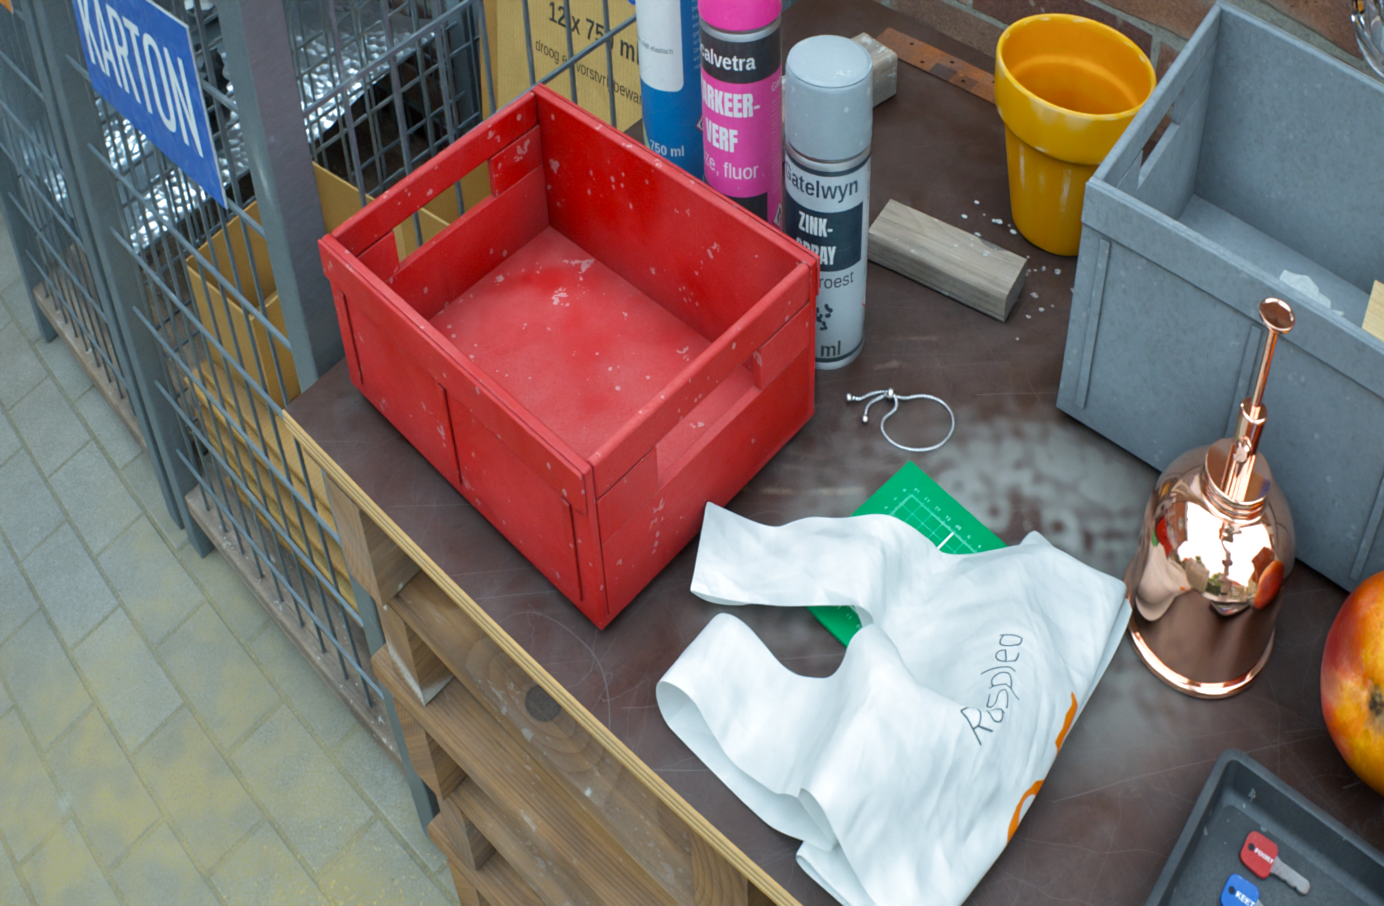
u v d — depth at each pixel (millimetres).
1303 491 776
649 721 769
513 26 1671
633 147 935
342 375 982
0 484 1829
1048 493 867
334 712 1543
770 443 882
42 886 1372
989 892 680
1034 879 682
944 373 949
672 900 974
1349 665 659
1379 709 636
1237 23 953
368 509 906
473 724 1088
